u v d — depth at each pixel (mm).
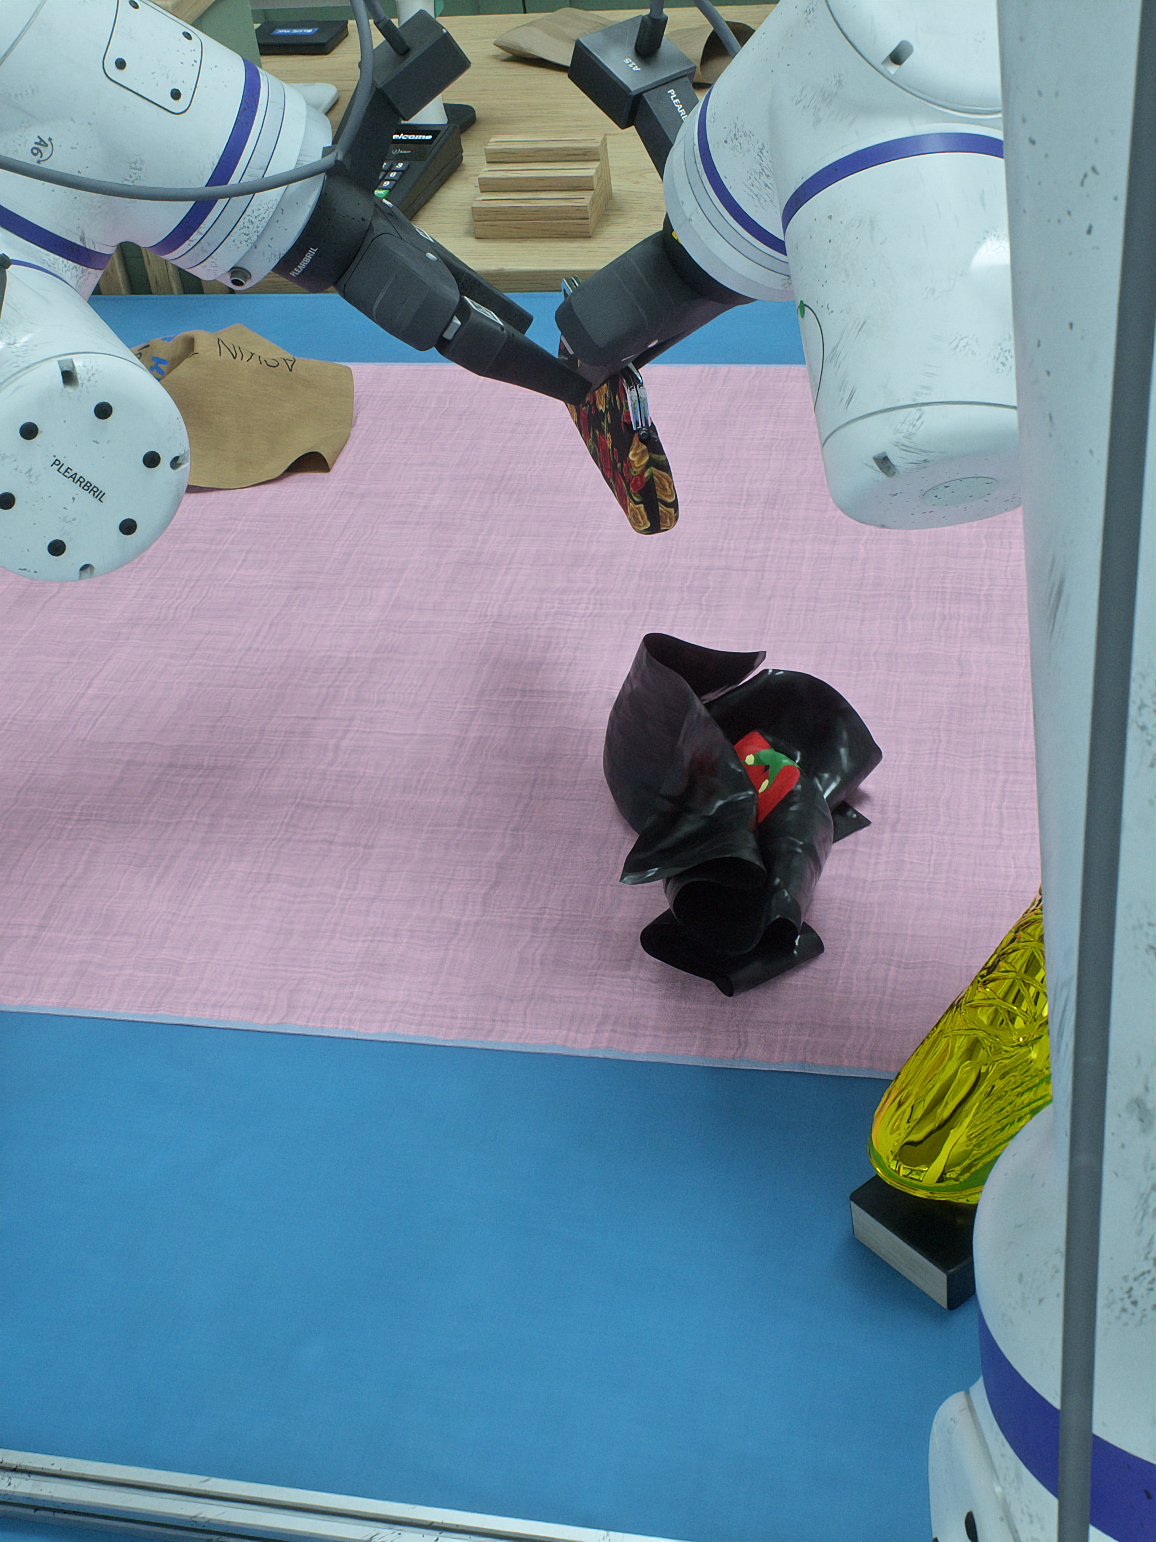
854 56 818
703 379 1605
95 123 946
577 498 1486
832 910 1120
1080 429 391
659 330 1003
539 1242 968
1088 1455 401
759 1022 1061
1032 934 884
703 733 1113
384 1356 927
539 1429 889
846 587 1361
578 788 1227
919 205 812
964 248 808
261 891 1184
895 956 1087
